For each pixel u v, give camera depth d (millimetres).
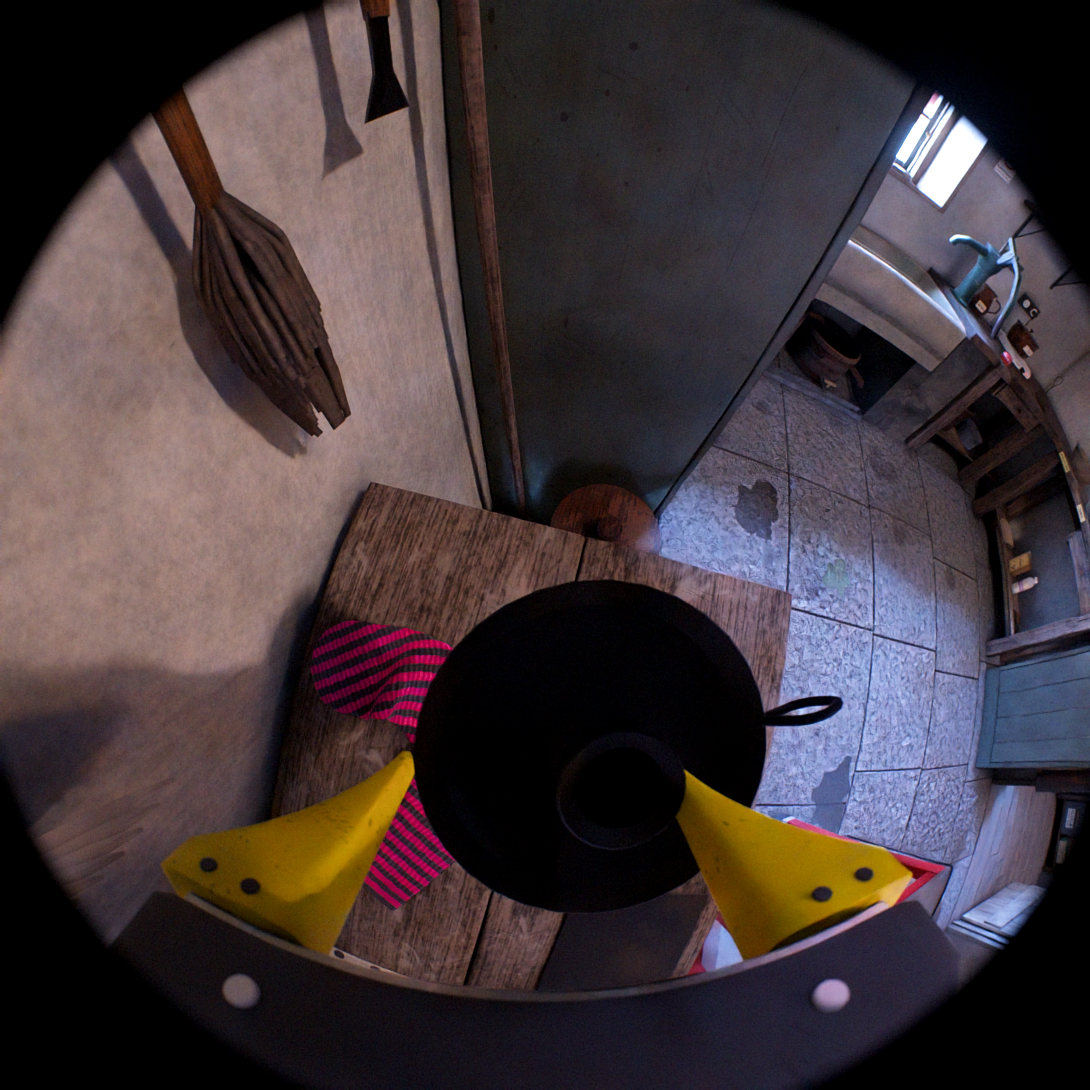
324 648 353
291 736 325
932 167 578
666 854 125
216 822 223
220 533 232
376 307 341
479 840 122
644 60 153
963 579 1379
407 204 296
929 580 1353
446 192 349
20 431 50
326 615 367
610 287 465
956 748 1092
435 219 361
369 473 454
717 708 142
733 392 581
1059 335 630
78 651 102
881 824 998
